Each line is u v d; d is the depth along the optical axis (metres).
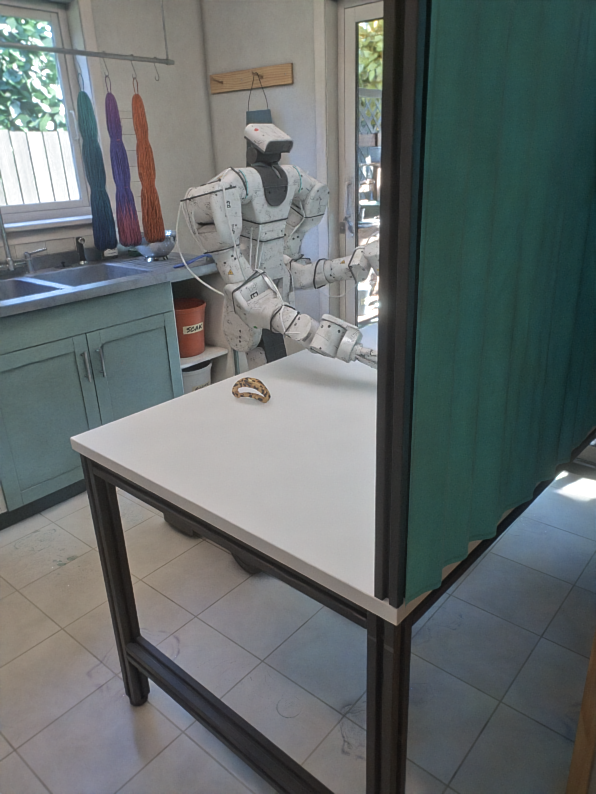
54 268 2.921
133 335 2.691
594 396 1.283
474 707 1.631
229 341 2.051
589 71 0.857
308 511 1.064
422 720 1.599
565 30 0.754
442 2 0.562
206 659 1.815
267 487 1.145
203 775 1.481
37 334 2.349
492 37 0.643
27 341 2.325
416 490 0.774
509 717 1.600
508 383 0.899
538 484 1.209
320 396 1.560
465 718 1.601
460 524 0.895
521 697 1.655
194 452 1.291
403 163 0.619
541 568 2.147
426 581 0.854
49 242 2.932
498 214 0.763
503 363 0.860
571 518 2.424
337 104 3.029
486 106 0.669
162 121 3.262
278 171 1.863
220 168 3.565
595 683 1.136
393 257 0.671
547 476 1.131
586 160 0.915
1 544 2.400
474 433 0.846
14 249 2.815
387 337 0.701
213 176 3.603
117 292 2.575
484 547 1.061
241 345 2.017
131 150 3.154
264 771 1.278
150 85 3.163
